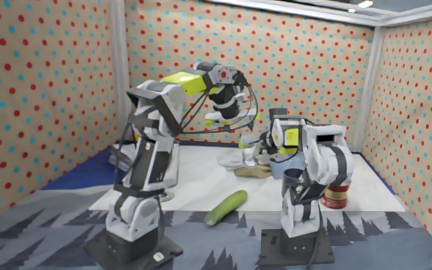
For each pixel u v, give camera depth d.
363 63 1.350
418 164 0.924
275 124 0.695
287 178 0.866
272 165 1.100
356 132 1.450
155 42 1.160
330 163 0.499
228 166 1.069
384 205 0.957
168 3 1.122
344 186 0.867
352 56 1.329
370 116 1.374
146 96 0.538
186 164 1.070
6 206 0.700
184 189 0.895
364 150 1.415
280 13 1.210
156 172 0.590
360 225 0.826
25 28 0.709
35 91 0.757
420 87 0.950
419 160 0.920
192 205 0.816
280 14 1.211
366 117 1.405
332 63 1.323
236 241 0.694
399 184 1.037
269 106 1.337
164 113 0.560
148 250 0.610
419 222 0.883
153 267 0.576
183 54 1.194
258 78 1.284
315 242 0.714
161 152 0.590
